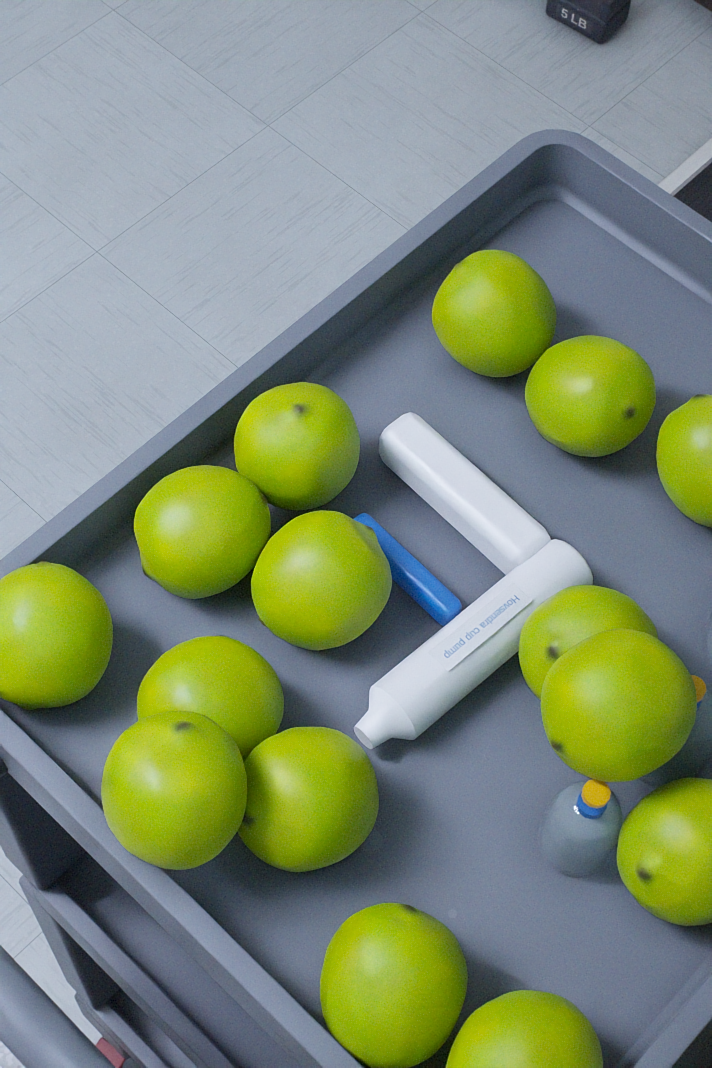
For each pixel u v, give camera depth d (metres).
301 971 0.757
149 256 2.037
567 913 0.774
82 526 0.834
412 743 0.816
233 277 2.025
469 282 0.882
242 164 2.118
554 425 0.866
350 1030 0.695
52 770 0.761
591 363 0.854
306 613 0.796
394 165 2.125
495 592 0.826
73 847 1.043
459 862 0.785
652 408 0.873
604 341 0.867
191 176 2.105
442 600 0.828
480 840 0.791
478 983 0.757
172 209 2.077
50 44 2.216
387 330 0.944
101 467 1.880
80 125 2.144
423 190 2.105
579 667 0.719
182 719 0.719
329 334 0.911
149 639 0.840
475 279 0.880
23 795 0.927
